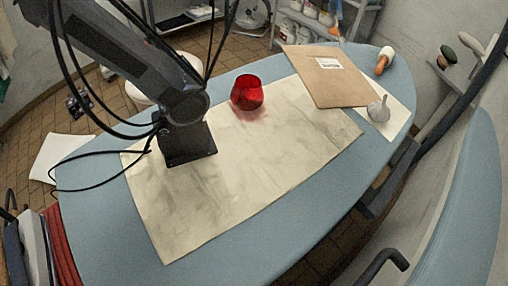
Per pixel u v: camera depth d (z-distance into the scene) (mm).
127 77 206
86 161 345
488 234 123
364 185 364
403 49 1444
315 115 454
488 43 734
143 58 201
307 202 340
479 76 304
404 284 134
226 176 356
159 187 333
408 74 638
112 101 1701
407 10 1215
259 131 417
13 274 129
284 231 309
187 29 2531
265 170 368
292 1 1854
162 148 330
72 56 106
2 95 936
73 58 107
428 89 1409
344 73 562
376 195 481
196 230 298
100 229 275
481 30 740
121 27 177
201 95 265
